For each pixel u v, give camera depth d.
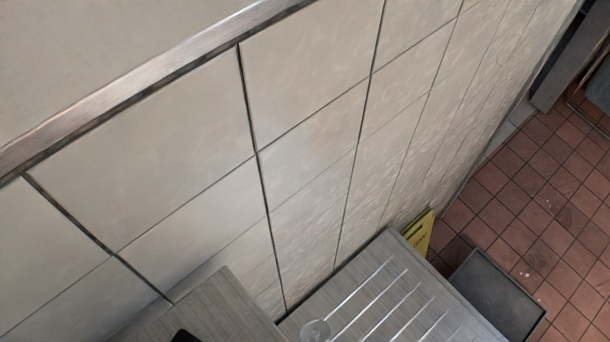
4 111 0.209
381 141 0.712
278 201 0.569
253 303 0.502
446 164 1.327
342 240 1.002
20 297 0.310
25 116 0.221
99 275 0.376
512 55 0.982
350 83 0.489
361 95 0.533
